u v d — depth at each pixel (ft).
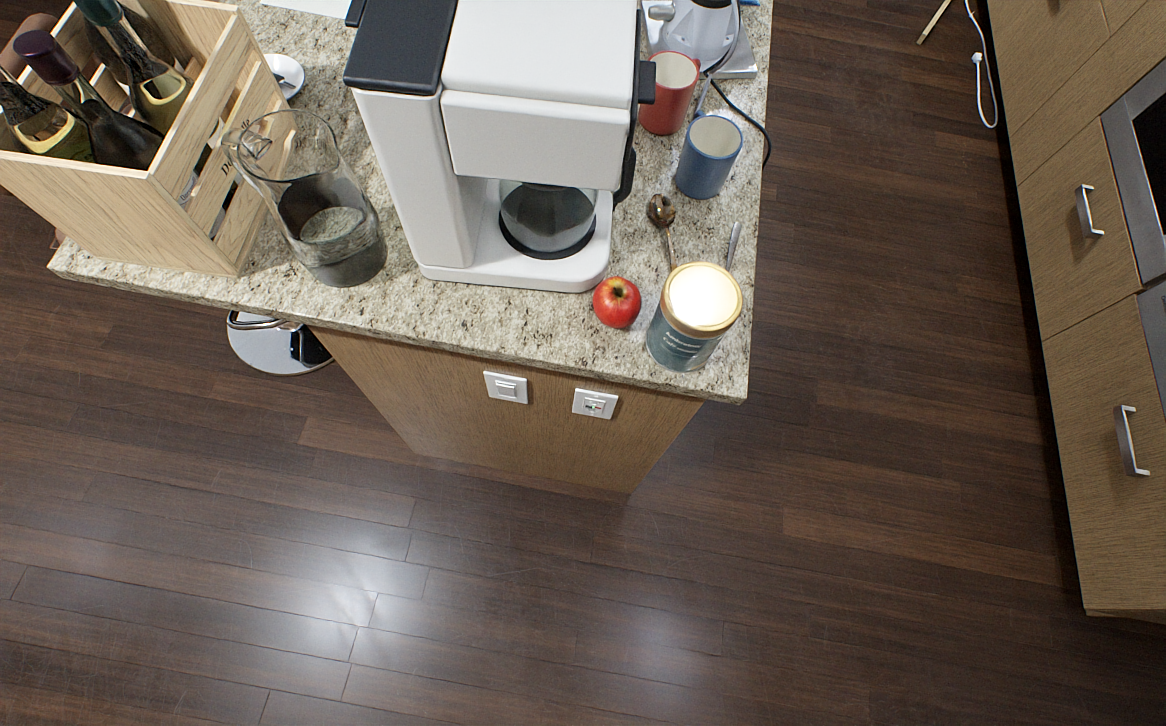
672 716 4.643
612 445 3.929
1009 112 7.075
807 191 6.878
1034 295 6.104
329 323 2.542
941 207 6.941
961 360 6.135
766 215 6.691
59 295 5.642
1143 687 5.001
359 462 5.237
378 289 2.588
